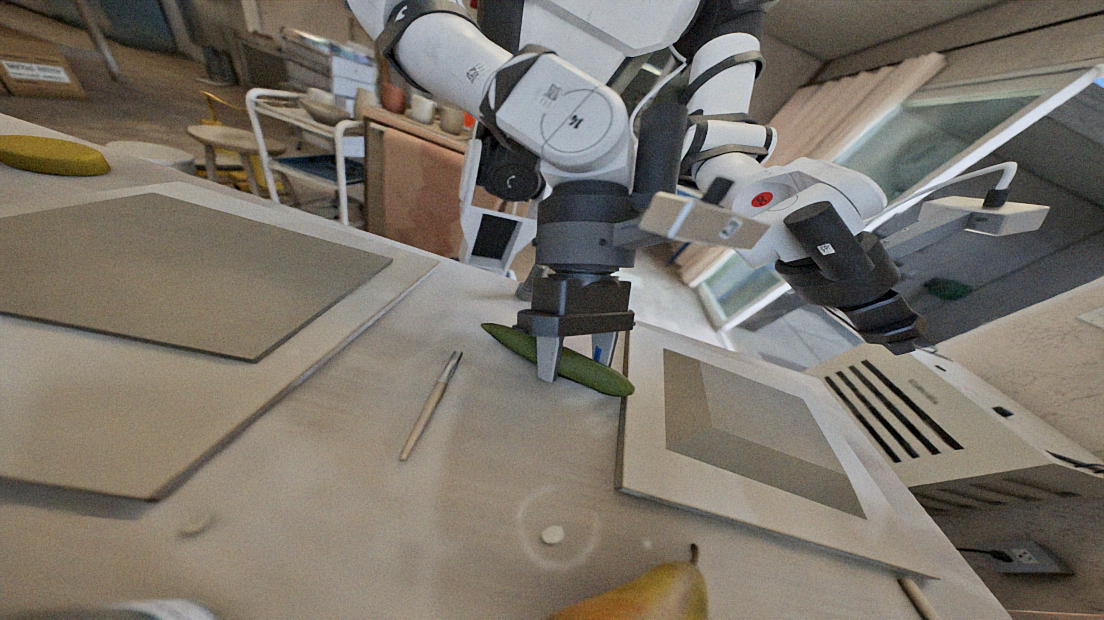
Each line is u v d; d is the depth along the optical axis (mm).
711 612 194
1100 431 773
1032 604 739
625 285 285
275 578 146
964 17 1798
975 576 290
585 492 230
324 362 241
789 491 281
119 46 3184
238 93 3249
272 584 144
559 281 247
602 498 230
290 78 2197
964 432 748
